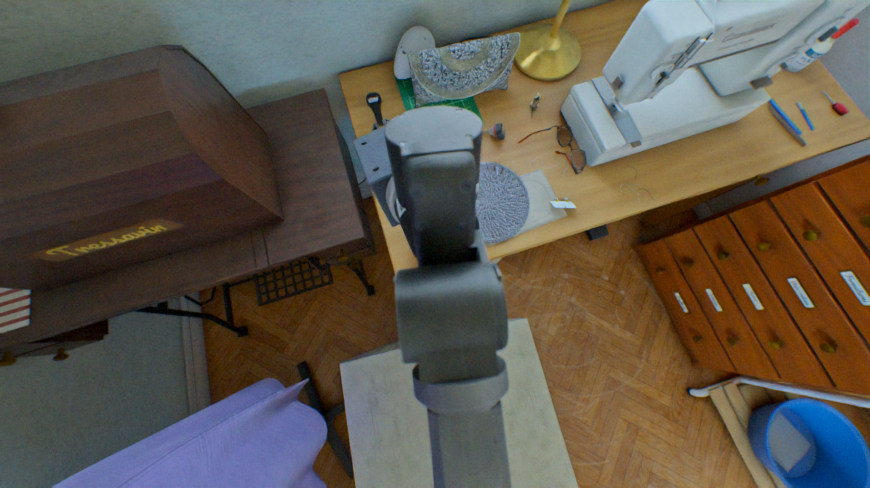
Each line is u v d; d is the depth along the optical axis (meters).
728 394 1.184
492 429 0.159
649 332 1.318
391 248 0.666
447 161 0.149
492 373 0.155
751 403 1.174
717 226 0.979
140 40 0.598
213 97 0.528
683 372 1.275
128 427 0.940
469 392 0.148
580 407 1.243
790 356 0.890
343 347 1.314
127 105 0.399
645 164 0.714
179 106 0.427
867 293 0.695
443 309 0.151
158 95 0.402
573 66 0.770
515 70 0.789
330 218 0.664
